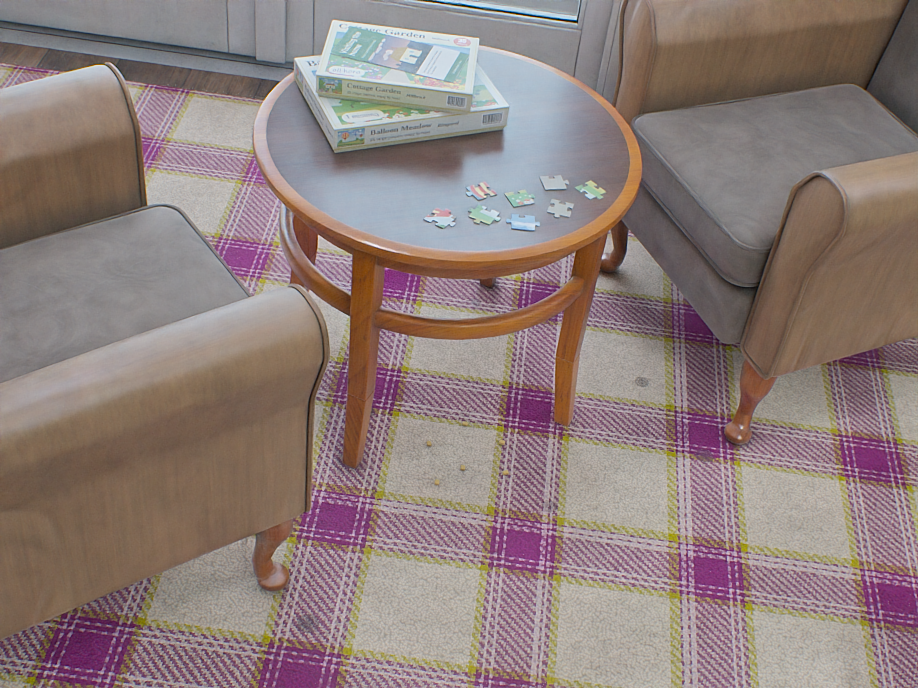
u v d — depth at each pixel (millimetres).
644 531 2149
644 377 2434
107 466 1516
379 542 2073
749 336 2170
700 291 2218
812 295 2027
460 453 2238
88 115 1860
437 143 2030
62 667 1844
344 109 1990
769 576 2104
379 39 2077
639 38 2294
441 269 1877
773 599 2070
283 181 1911
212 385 1495
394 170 1962
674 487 2230
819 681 1961
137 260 1849
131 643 1886
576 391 2386
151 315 1761
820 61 2463
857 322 2145
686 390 2419
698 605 2045
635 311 2578
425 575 2033
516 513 2149
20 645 1864
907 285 2135
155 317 1760
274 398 1596
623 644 1974
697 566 2104
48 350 1690
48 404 1398
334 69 1995
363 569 2029
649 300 2609
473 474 2204
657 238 2312
